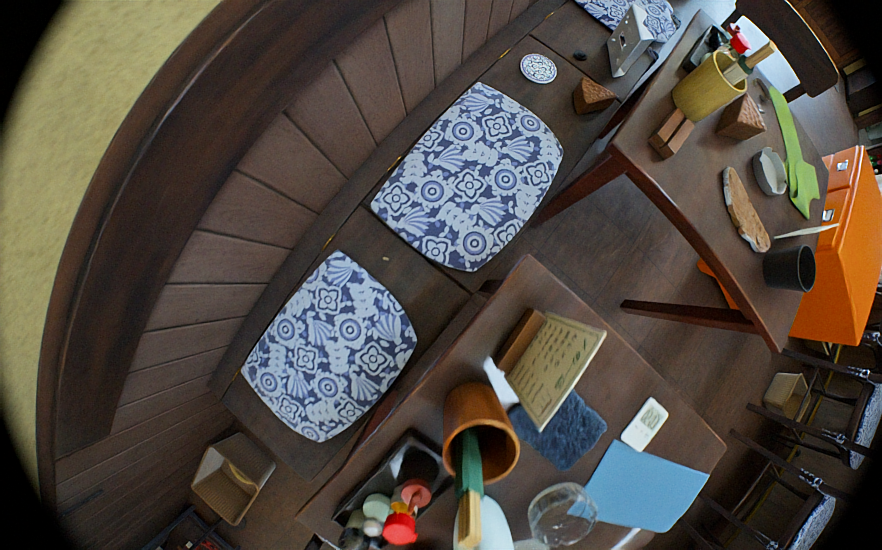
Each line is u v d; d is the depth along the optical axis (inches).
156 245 11.03
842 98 45.94
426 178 25.39
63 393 7.66
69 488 9.02
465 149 25.47
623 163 16.86
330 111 17.73
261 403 25.97
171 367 18.53
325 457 25.79
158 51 6.15
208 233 15.27
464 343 15.68
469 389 14.47
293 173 19.17
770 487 33.81
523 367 13.80
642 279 43.35
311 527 15.20
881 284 21.70
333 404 24.67
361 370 24.80
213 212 14.59
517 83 27.12
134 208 8.74
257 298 26.24
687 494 15.08
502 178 25.37
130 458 17.12
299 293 25.34
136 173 7.97
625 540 15.11
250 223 18.51
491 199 25.33
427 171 25.39
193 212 12.28
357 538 12.42
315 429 24.57
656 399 15.53
